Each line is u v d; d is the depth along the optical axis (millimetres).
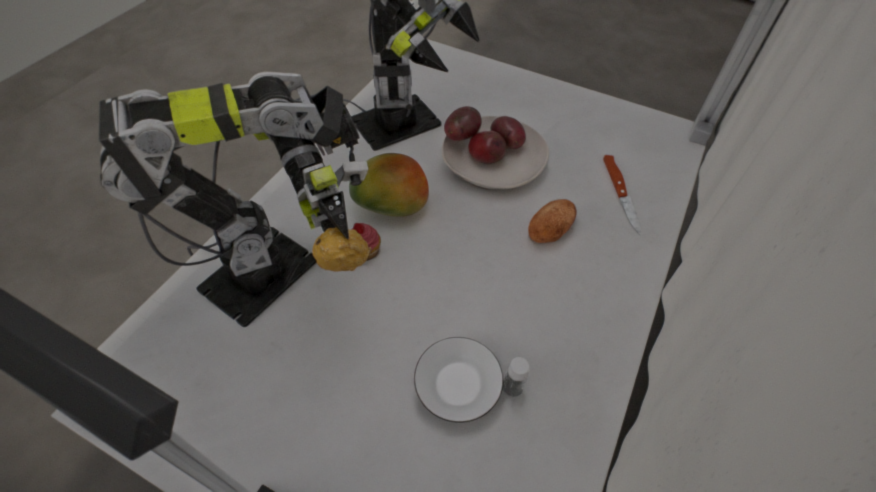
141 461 749
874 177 359
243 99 705
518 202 1077
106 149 610
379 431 783
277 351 859
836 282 332
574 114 1258
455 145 1156
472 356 846
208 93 669
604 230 1036
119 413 276
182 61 2616
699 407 489
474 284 949
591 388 833
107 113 627
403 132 1188
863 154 395
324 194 696
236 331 879
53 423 1508
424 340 878
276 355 854
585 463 762
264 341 869
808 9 775
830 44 614
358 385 826
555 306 925
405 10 813
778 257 486
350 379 832
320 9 2958
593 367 855
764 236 544
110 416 279
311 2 3003
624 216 1060
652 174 1137
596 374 848
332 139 734
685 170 1148
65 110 2361
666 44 2822
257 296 912
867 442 252
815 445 292
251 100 681
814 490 279
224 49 2690
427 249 996
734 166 828
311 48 2716
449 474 748
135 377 301
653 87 2580
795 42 792
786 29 857
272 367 841
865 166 385
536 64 2678
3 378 1587
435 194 1085
